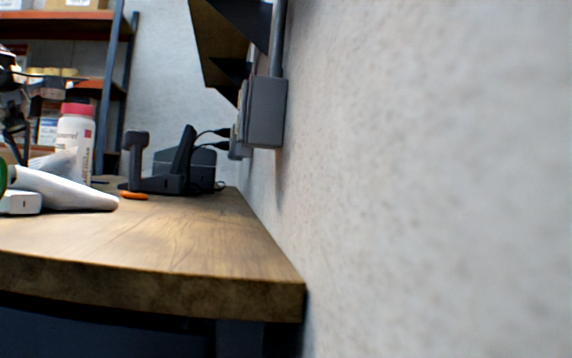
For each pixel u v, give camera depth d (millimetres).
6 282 363
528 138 120
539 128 115
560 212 103
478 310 137
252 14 1072
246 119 669
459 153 162
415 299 187
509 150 130
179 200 1160
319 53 454
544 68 113
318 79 449
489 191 140
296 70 607
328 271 343
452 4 171
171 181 1263
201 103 2969
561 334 95
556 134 107
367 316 245
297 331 440
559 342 95
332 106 379
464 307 146
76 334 459
